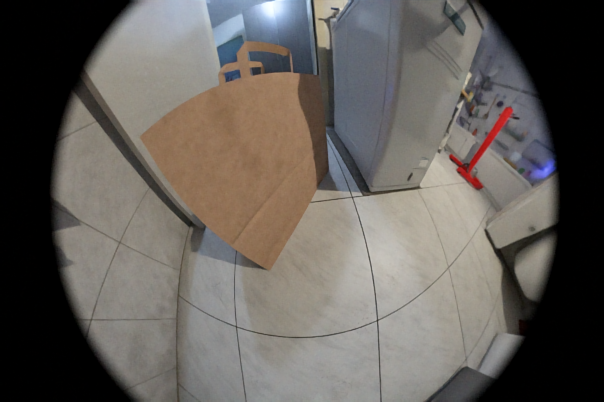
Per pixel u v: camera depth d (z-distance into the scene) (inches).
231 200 6.88
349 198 18.47
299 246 14.88
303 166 13.61
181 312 6.30
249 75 4.11
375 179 16.36
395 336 5.07
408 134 9.71
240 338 6.76
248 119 5.85
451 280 5.63
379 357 3.84
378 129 12.16
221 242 15.48
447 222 11.88
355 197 18.47
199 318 6.97
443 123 6.32
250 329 7.95
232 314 8.92
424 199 16.40
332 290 11.22
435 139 8.88
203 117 3.33
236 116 5.04
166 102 4.79
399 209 16.16
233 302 10.09
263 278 12.53
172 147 2.47
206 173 4.77
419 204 15.98
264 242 11.16
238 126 5.48
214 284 11.25
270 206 10.61
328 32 10.40
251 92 4.98
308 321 9.06
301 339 7.48
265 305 10.35
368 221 15.84
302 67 48.85
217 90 3.14
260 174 8.50
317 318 9.23
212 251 14.47
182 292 8.77
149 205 6.94
